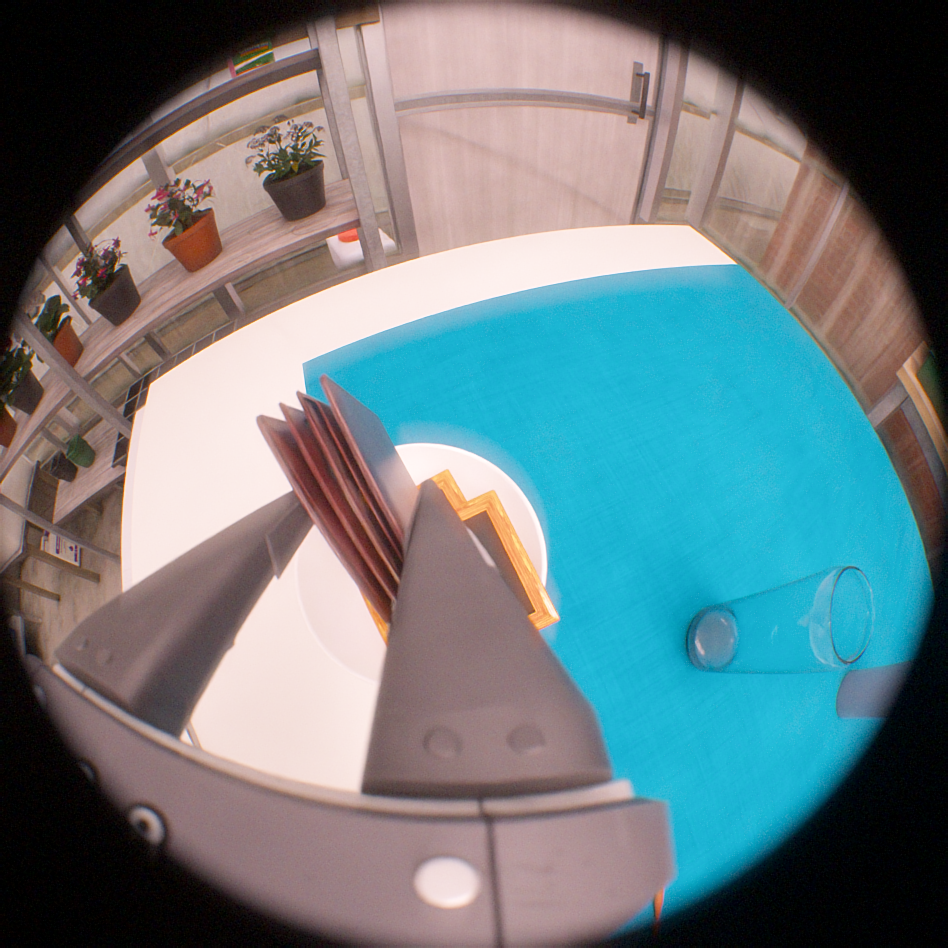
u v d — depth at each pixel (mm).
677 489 336
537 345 423
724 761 211
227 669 279
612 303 457
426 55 478
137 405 826
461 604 70
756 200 2237
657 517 325
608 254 519
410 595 73
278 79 317
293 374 431
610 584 302
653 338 426
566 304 456
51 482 863
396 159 732
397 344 436
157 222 430
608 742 241
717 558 302
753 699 234
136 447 412
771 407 374
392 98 548
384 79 485
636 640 279
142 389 862
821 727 194
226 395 428
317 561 300
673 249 539
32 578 1047
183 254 503
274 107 1204
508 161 896
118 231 1198
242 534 94
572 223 1200
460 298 471
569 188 1042
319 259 1883
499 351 421
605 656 276
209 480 372
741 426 363
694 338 427
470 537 99
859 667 211
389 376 414
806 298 1455
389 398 400
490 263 508
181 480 375
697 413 373
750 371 401
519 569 267
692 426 366
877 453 332
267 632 297
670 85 550
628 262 509
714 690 247
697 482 337
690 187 2116
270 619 303
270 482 365
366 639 279
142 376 885
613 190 1073
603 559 312
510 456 361
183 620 58
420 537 98
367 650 271
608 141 855
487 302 462
